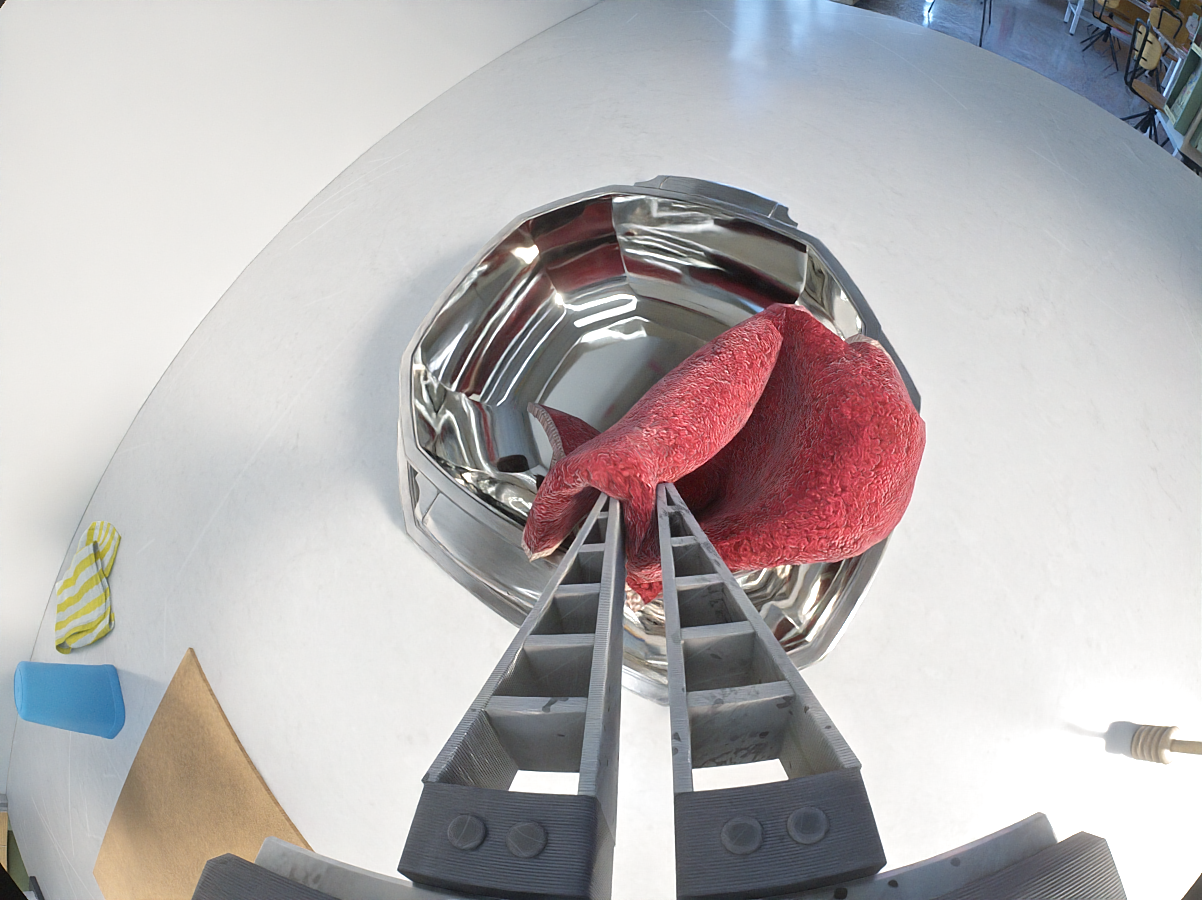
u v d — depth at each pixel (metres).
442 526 0.152
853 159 0.296
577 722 0.055
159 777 0.194
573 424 0.202
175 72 0.233
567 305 0.248
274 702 0.213
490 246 0.205
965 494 0.189
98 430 0.330
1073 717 0.129
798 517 0.116
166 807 0.182
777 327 0.134
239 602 0.245
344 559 0.242
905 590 0.180
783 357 0.142
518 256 0.220
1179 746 0.077
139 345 0.343
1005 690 0.147
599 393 0.231
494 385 0.232
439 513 0.154
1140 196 0.232
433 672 0.207
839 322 0.171
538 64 0.465
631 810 0.165
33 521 0.273
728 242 0.200
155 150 0.263
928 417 0.209
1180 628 0.119
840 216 0.273
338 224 0.394
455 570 0.206
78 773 0.202
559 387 0.237
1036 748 0.130
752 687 0.054
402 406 0.177
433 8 0.395
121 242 0.279
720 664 0.066
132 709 0.225
